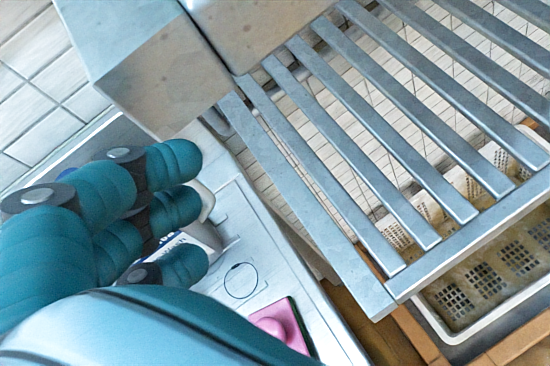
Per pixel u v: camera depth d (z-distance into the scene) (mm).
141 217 108
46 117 573
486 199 1345
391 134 489
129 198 94
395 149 480
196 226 616
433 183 449
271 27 122
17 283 56
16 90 529
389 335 1342
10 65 506
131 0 116
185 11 108
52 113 574
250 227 686
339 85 542
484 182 431
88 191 84
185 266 117
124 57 107
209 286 672
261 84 718
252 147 553
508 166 1302
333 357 564
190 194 117
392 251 437
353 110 520
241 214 702
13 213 74
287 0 118
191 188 120
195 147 107
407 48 527
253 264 659
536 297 1197
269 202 917
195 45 114
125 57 107
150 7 111
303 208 492
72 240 69
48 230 68
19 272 58
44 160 612
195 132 691
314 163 511
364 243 451
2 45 486
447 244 419
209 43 119
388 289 423
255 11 116
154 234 112
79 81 560
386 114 964
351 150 499
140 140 649
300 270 623
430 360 1190
